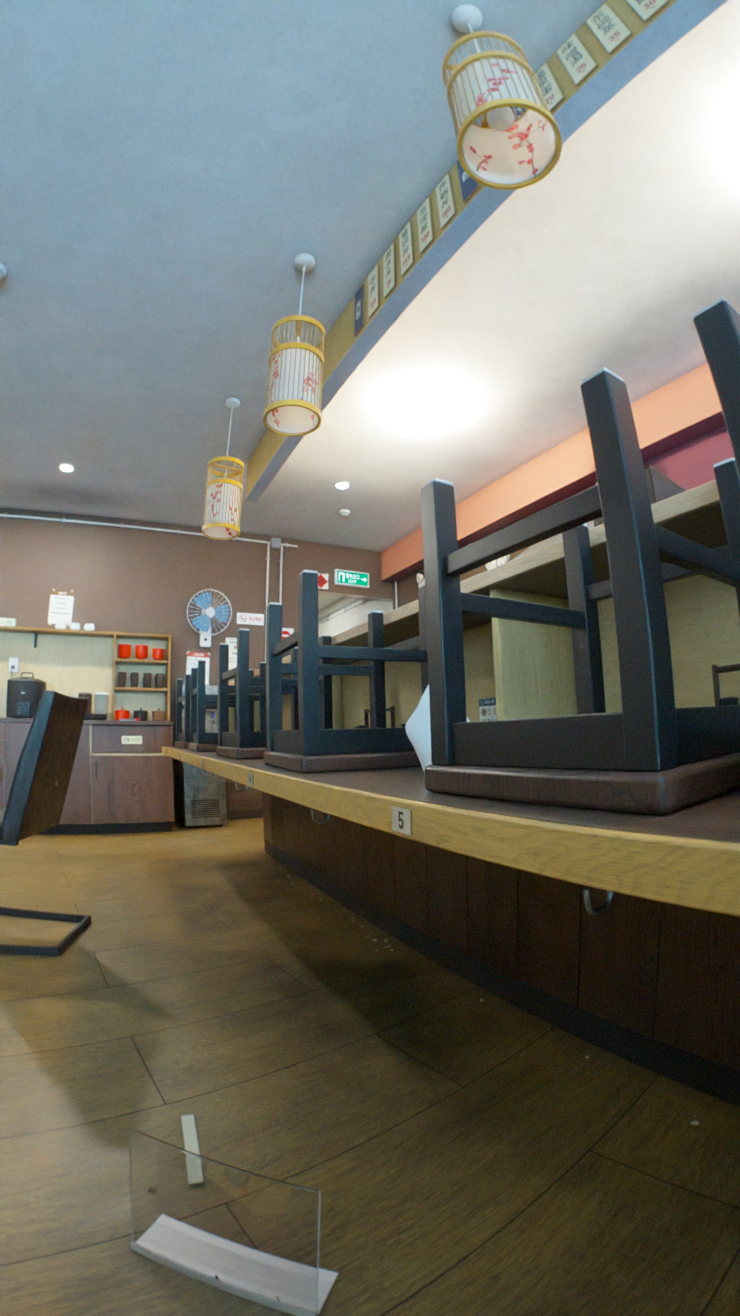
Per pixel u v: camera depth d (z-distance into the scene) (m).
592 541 0.841
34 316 1.907
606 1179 0.596
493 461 3.819
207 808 4.177
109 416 2.865
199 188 1.447
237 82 1.048
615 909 1.035
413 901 1.736
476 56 0.696
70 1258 0.385
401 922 1.803
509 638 1.101
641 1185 0.565
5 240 1.436
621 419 0.424
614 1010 0.992
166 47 0.876
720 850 0.260
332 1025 1.200
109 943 1.626
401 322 2.331
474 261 1.929
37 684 3.584
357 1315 0.373
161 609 4.535
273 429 1.824
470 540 4.588
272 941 1.790
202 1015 1.206
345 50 0.980
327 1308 0.382
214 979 1.438
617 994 0.993
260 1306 0.375
